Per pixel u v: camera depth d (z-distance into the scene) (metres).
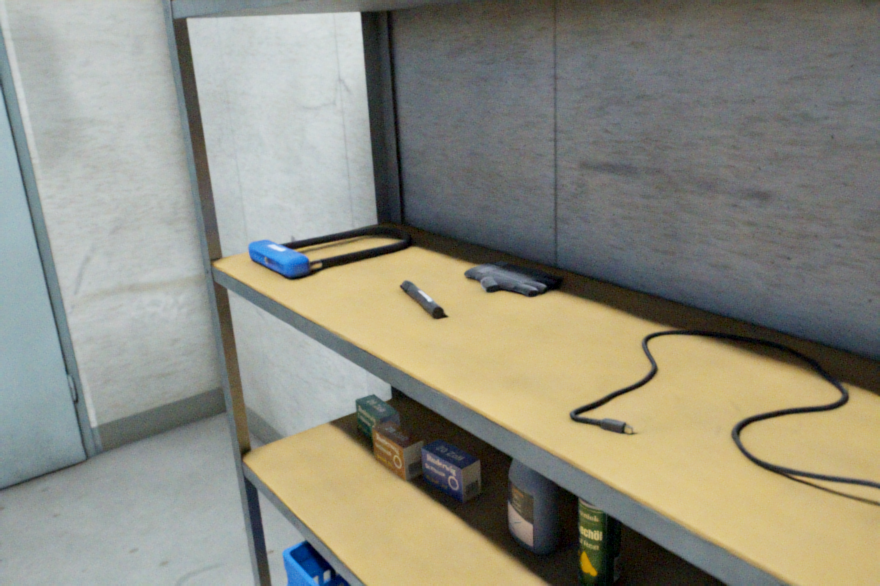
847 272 0.826
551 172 1.154
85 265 2.362
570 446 0.678
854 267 0.819
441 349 0.899
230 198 2.251
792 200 0.858
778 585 0.511
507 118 1.205
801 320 0.883
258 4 0.928
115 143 2.333
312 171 1.787
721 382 0.779
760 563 0.522
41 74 2.174
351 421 1.544
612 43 1.007
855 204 0.803
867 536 0.541
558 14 1.070
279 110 1.852
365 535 1.191
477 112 1.260
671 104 0.956
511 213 1.250
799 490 0.597
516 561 1.114
